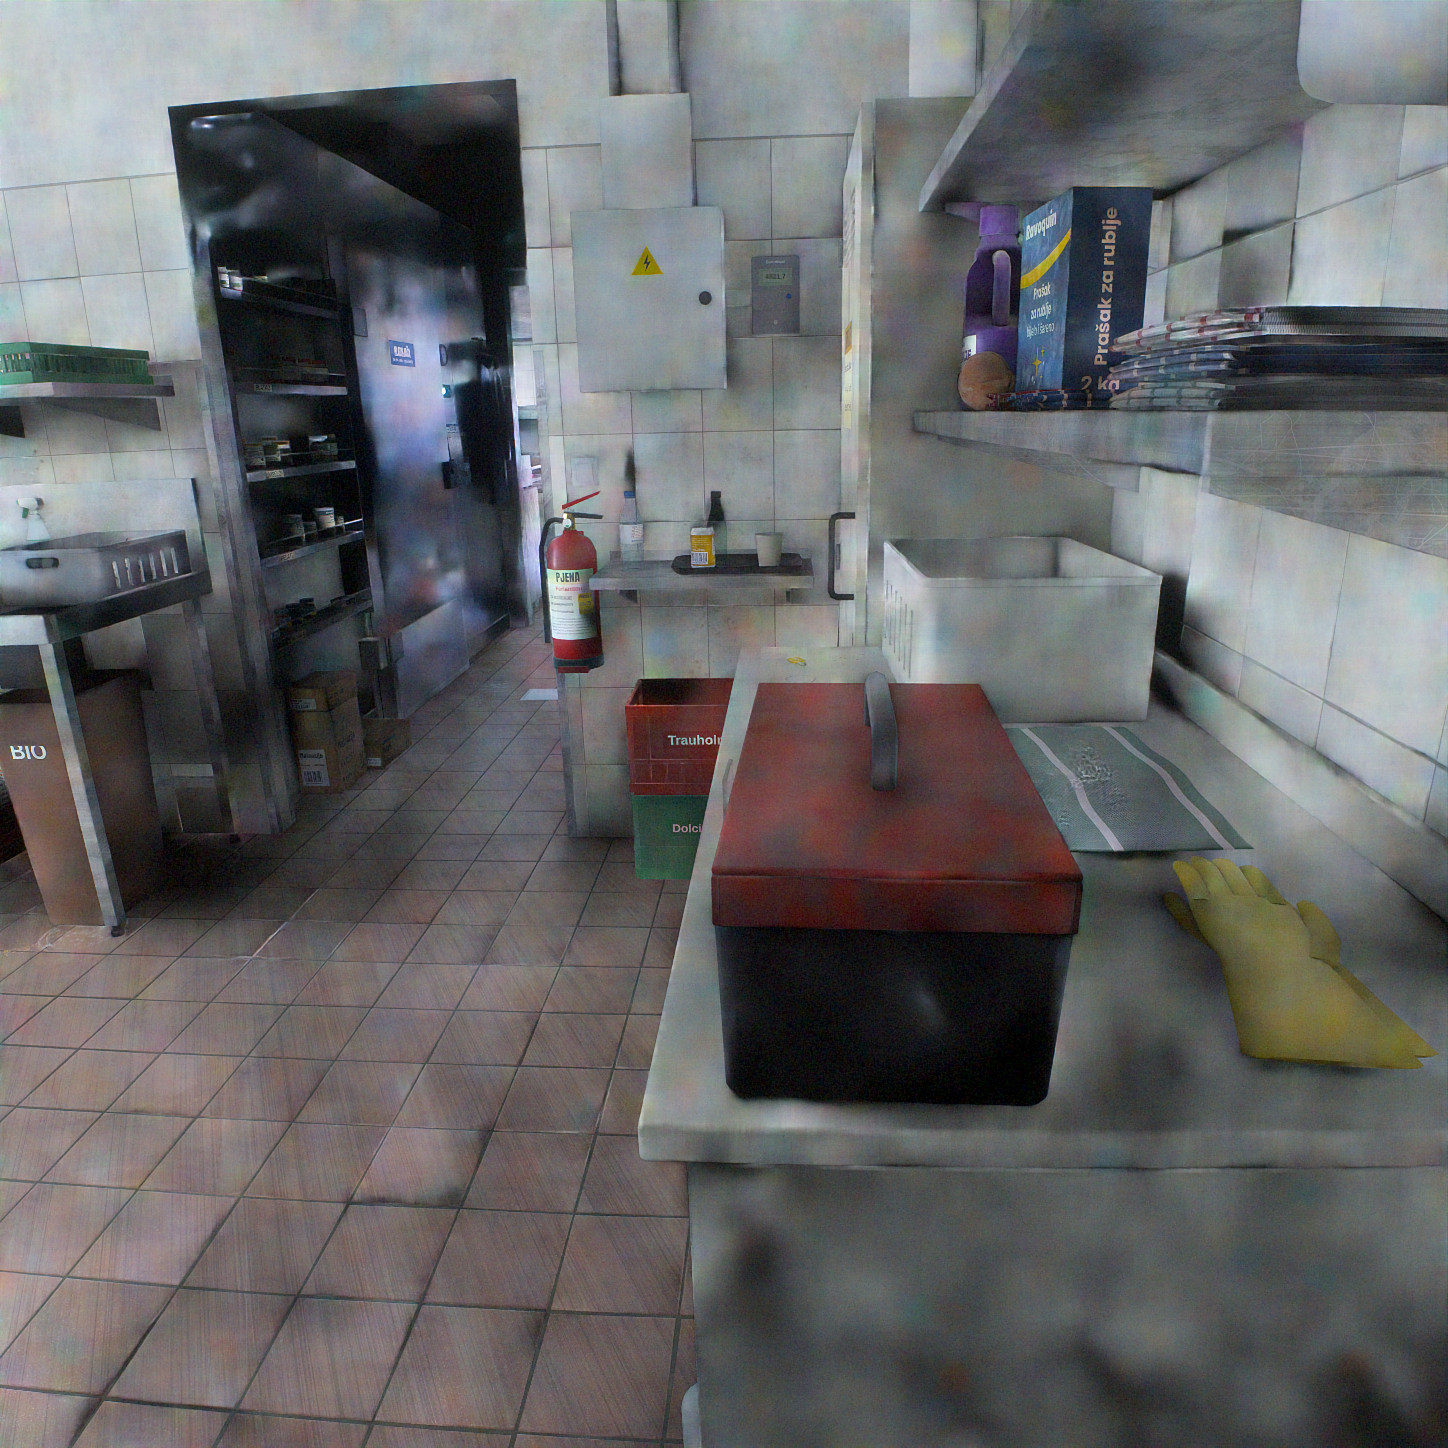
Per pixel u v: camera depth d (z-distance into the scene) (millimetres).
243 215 3289
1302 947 748
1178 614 1448
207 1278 1575
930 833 609
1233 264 1240
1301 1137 578
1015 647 1325
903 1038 597
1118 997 722
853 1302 637
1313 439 480
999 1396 657
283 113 4965
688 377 2693
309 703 3584
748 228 2669
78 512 3002
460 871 3039
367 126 5272
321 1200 1744
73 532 3023
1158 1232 606
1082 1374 647
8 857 2652
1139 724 1344
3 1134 1903
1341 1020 656
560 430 2867
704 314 2639
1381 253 916
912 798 665
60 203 2742
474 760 4025
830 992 591
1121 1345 637
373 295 4143
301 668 3753
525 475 6822
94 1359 1422
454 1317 1505
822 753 755
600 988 2399
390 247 4545
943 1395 660
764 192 2638
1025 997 580
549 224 2695
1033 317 1276
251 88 2623
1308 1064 639
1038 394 901
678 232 2579
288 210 3594
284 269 3578
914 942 574
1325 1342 628
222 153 3149
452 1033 2231
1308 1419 650
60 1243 1637
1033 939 566
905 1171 601
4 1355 1424
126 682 2771
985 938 569
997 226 1400
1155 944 792
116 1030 2246
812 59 2529
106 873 2610
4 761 2560
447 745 4218
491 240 5843
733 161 2618
